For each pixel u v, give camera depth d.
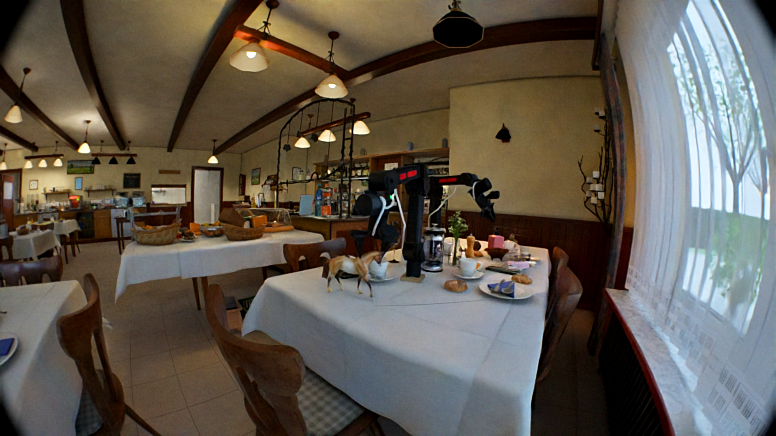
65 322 0.177
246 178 7.146
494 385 0.364
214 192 8.592
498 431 0.340
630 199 1.356
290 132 5.295
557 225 2.325
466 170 2.951
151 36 1.138
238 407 0.900
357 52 2.201
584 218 2.147
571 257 2.242
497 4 1.296
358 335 0.556
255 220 1.747
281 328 0.788
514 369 0.396
